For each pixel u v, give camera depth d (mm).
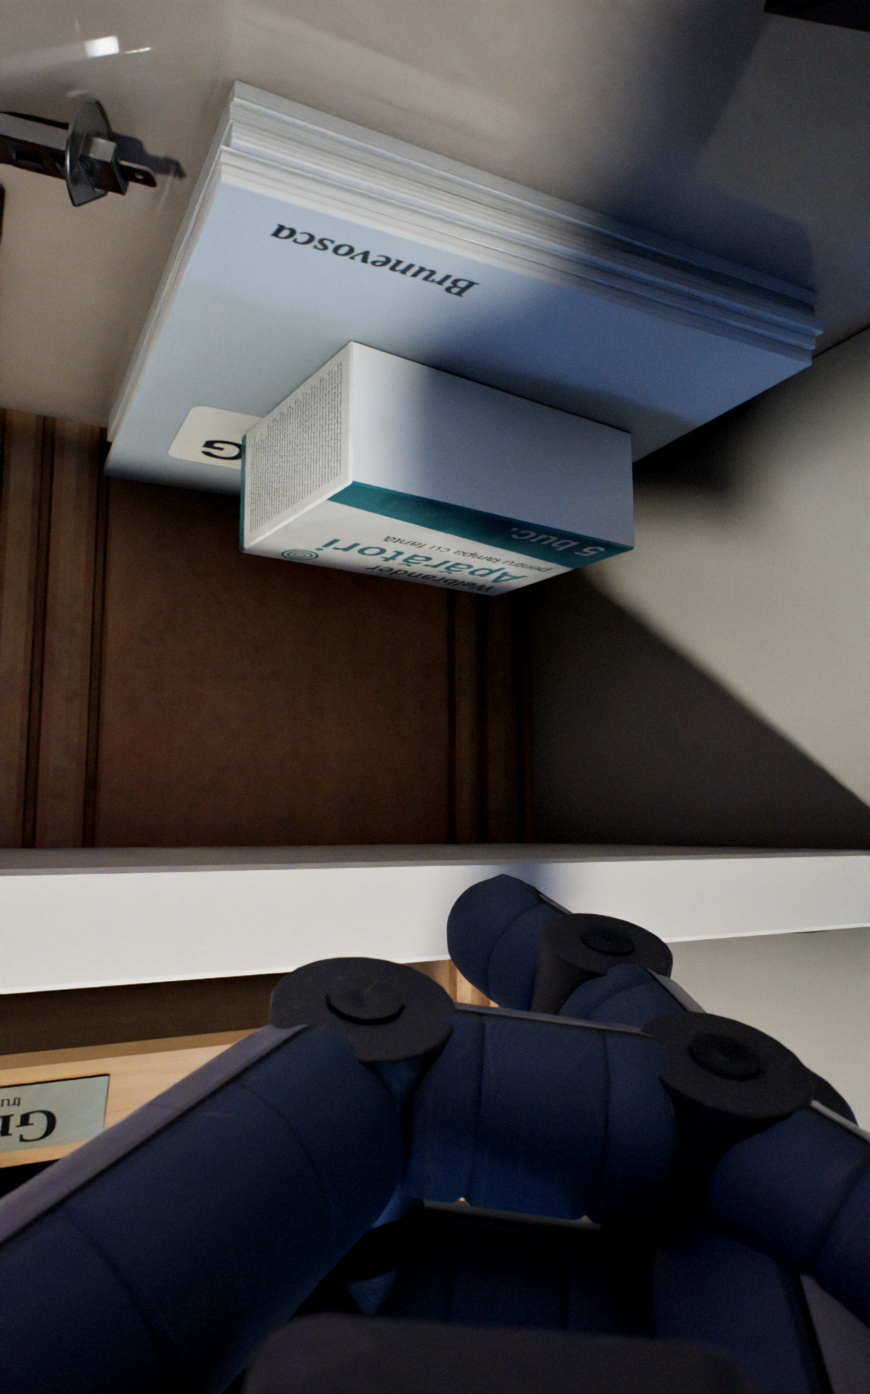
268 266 246
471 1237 91
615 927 135
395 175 234
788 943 335
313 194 225
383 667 464
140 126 230
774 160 241
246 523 342
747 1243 78
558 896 224
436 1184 82
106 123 228
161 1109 70
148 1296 57
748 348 289
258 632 435
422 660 475
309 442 302
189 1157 65
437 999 89
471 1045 84
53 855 261
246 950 187
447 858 226
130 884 178
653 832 401
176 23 200
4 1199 61
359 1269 86
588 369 302
